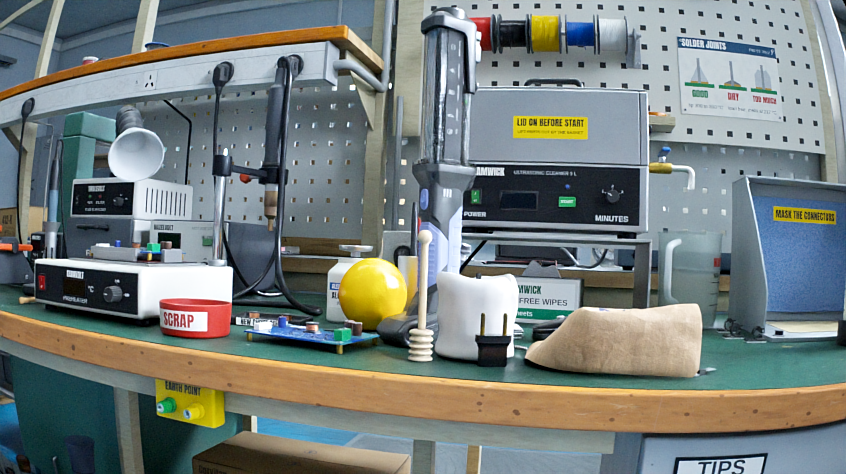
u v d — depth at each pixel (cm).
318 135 124.3
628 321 46.5
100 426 143.9
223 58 99.5
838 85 94.3
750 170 103.7
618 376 47.4
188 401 53.3
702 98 101.0
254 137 127.9
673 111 102.5
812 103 95.2
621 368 47.2
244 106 128.8
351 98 122.8
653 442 44.0
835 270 80.8
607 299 110.3
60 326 55.1
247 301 91.0
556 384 44.4
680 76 102.0
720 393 39.9
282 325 62.0
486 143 83.9
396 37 120.4
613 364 47.2
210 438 182.6
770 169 102.7
